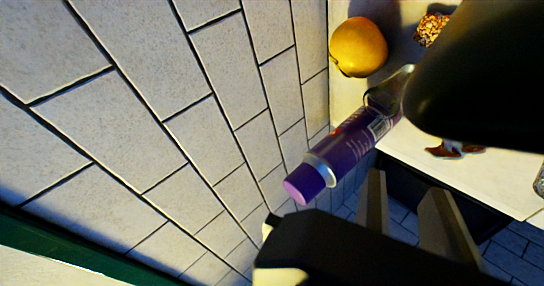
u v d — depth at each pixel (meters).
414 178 0.672
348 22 0.257
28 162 0.195
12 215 0.200
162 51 0.222
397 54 0.285
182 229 0.362
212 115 0.297
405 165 0.686
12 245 0.210
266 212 0.521
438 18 0.223
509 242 0.712
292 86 0.373
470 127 0.061
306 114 0.439
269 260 0.075
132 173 0.262
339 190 0.799
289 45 0.327
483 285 0.064
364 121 0.303
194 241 0.397
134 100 0.227
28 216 0.213
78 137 0.210
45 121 0.189
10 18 0.153
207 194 0.362
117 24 0.190
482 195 0.311
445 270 0.067
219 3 0.236
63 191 0.223
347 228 0.077
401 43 0.274
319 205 0.736
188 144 0.293
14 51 0.160
